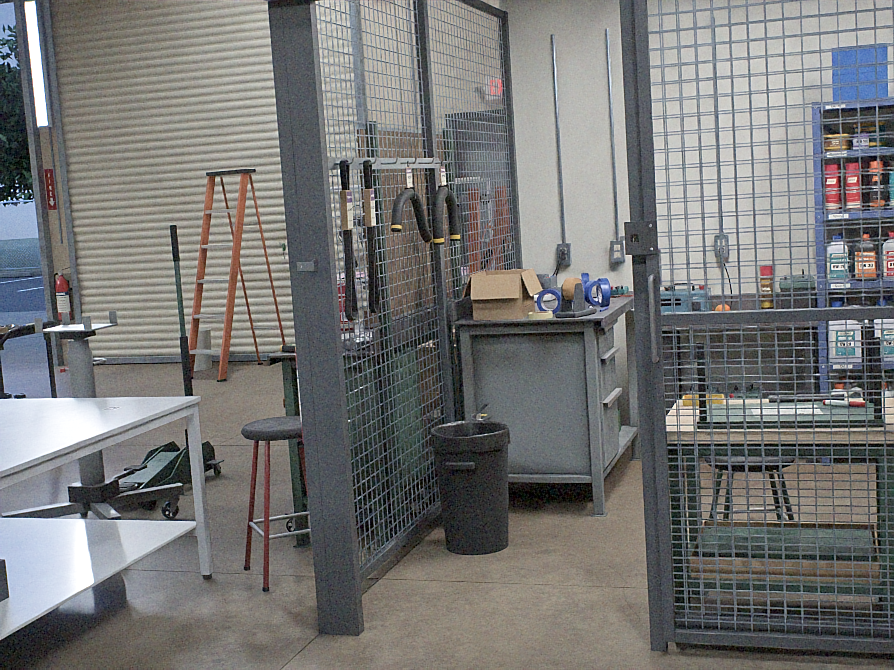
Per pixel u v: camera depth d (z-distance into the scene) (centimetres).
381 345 515.1
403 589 468.8
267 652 413.0
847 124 634.3
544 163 684.6
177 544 552.1
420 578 480.6
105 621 455.1
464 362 561.4
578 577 469.0
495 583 468.5
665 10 653.9
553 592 453.9
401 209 487.4
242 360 1163.8
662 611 388.9
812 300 614.5
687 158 660.8
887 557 363.2
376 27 1088.0
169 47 1145.0
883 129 610.1
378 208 486.1
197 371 1118.9
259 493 637.6
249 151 1135.3
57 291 1208.2
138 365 1189.8
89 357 571.3
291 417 501.6
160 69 1150.7
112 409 474.2
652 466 383.6
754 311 363.8
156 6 1143.2
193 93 1143.7
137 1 1148.5
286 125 405.0
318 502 420.3
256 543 545.1
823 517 526.5
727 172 655.6
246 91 1128.1
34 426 448.0
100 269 1199.2
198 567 515.0
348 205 437.3
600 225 679.9
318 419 416.0
